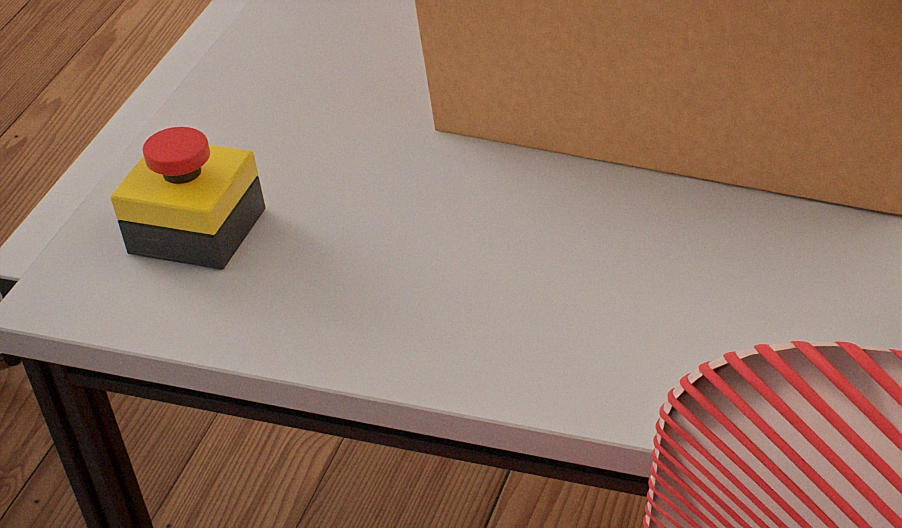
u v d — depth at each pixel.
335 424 0.991
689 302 0.985
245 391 0.977
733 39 0.984
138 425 1.954
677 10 0.985
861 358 0.582
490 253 1.034
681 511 0.667
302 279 1.028
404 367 0.960
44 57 2.596
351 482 1.860
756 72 0.995
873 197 1.027
